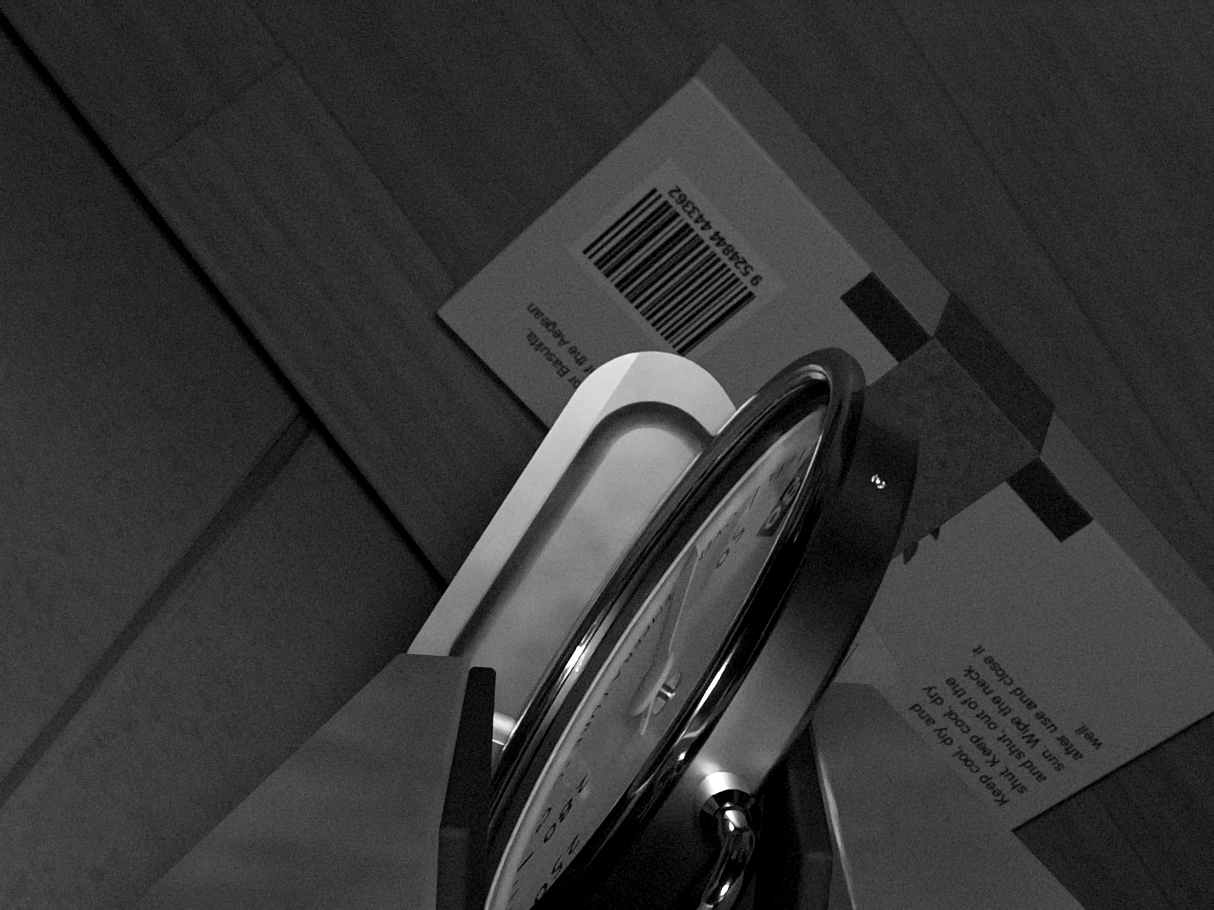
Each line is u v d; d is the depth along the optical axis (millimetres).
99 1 368
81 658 373
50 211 401
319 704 415
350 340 394
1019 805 394
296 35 363
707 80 335
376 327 391
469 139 366
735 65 344
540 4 349
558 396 371
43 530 375
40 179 402
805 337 353
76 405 391
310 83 367
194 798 383
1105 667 373
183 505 404
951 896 143
